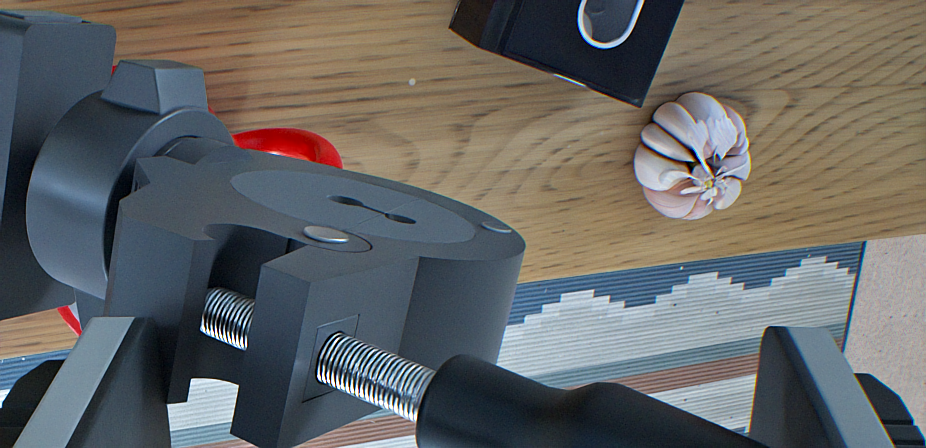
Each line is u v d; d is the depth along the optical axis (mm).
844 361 112
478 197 517
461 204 182
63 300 219
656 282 1457
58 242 187
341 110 487
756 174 532
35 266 210
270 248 147
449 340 155
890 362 1609
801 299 1511
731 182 498
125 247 145
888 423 109
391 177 506
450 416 125
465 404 124
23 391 135
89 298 198
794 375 112
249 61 470
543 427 118
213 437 1475
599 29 463
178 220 145
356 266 138
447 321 153
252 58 469
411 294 150
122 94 184
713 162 503
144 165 171
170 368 145
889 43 502
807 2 486
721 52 494
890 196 551
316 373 138
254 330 136
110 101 186
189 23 458
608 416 114
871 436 100
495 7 439
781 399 117
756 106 512
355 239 150
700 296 1479
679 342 1513
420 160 504
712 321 1504
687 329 1504
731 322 1511
